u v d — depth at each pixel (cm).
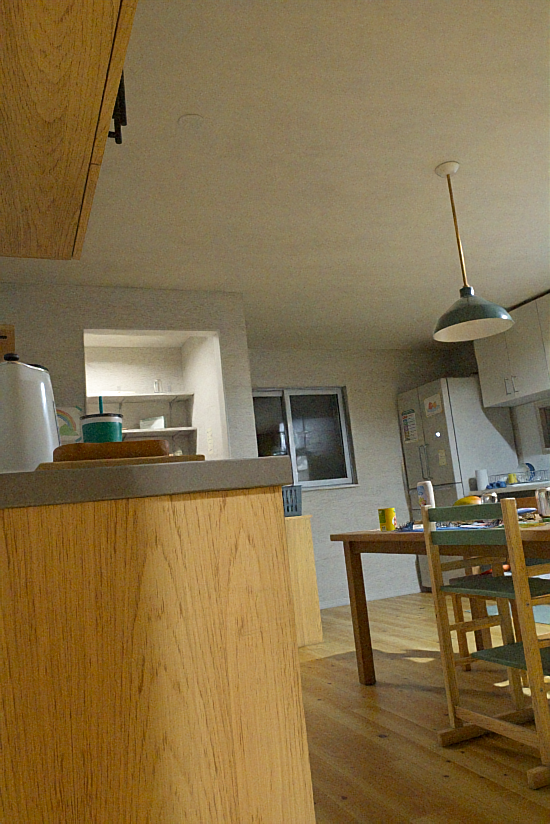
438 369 627.4
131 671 55.1
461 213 333.0
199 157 257.4
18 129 93.1
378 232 345.8
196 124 235.2
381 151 266.7
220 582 59.5
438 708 250.3
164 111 226.7
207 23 188.7
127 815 52.9
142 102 220.7
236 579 60.2
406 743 217.5
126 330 382.8
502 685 271.5
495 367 526.9
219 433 438.4
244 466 62.2
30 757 51.0
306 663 347.0
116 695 54.3
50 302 368.0
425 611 470.5
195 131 240.1
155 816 53.6
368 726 238.0
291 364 566.7
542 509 250.5
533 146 275.0
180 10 182.9
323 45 202.4
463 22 198.8
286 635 61.0
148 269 363.7
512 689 227.0
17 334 357.6
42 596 53.6
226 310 409.3
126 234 317.9
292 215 315.8
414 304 479.1
